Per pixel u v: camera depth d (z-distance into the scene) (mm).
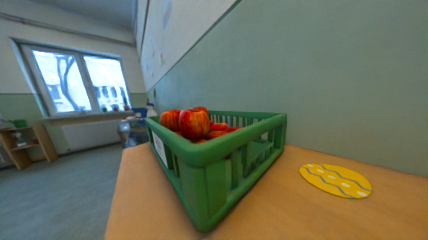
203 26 576
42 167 1908
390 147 210
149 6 1261
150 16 1307
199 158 98
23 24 1848
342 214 138
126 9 2171
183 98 989
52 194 1267
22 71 1897
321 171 215
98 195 1208
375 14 196
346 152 258
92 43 2371
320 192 171
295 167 235
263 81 381
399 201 149
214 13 498
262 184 194
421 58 173
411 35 176
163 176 234
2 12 1726
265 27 343
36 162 2109
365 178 190
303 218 136
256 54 382
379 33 197
